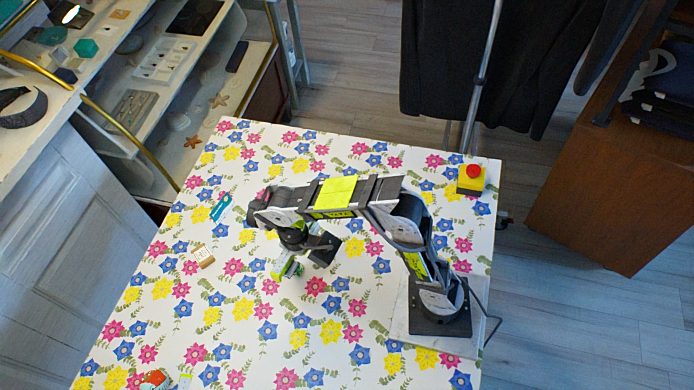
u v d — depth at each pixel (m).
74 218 1.355
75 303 1.426
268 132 1.424
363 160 1.334
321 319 1.073
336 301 1.096
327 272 1.140
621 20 0.955
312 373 1.006
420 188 1.264
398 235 0.759
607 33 1.005
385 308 1.077
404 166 1.311
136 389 1.013
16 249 1.186
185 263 1.183
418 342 1.011
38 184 1.212
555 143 2.335
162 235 1.237
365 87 2.668
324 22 3.051
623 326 1.797
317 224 1.034
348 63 2.799
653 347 1.745
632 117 1.422
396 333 1.026
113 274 1.572
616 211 1.613
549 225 1.898
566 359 1.743
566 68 1.348
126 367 1.042
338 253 1.168
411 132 2.446
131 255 1.651
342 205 0.743
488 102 1.570
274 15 2.084
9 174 1.059
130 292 1.148
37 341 1.300
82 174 1.355
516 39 1.339
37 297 1.273
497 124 1.617
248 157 1.372
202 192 1.310
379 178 0.740
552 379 1.706
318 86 2.702
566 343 1.776
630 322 1.804
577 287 1.899
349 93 2.650
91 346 1.526
